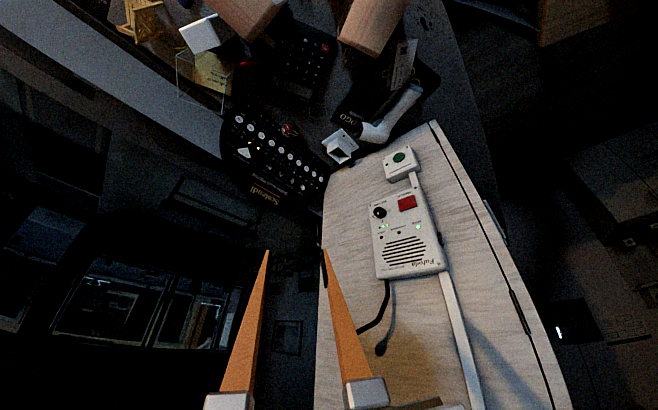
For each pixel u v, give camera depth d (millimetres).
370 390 80
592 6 340
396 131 573
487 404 212
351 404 76
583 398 1186
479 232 319
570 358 1375
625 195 1281
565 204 1902
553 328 1547
